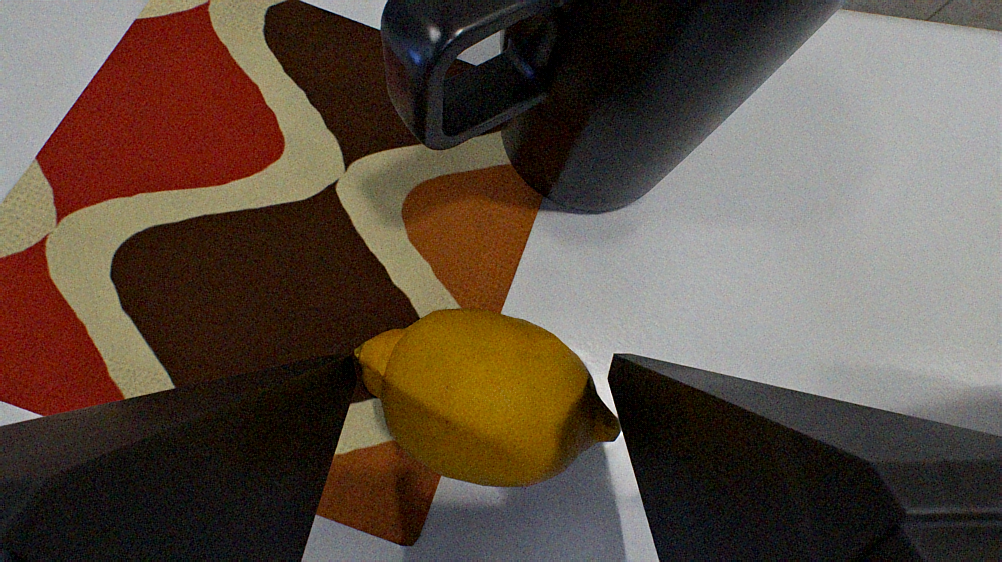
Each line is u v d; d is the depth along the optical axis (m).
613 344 0.164
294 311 0.156
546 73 0.109
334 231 0.164
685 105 0.103
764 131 0.193
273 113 0.173
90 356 0.146
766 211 0.183
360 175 0.170
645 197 0.180
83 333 0.148
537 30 0.100
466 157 0.176
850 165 0.193
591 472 0.153
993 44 0.217
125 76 0.171
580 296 0.167
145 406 0.065
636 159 0.128
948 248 0.187
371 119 0.176
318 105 0.175
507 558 0.144
